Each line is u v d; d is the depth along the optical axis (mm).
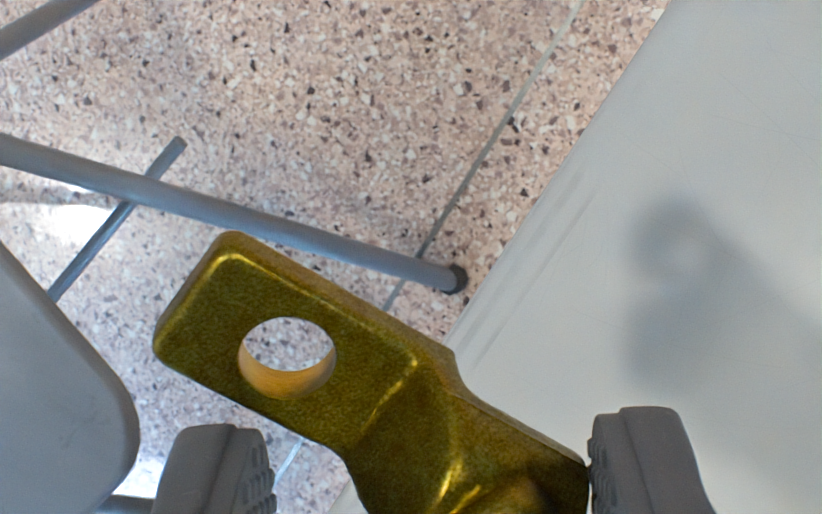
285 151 1178
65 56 1257
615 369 307
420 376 158
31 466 779
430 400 155
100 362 749
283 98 1167
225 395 159
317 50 1142
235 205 937
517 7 1058
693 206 291
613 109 298
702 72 283
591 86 1046
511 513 148
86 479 763
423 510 151
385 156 1137
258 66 1171
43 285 1332
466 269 1129
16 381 769
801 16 272
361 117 1139
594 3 1031
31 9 1262
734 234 288
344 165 1156
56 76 1267
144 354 1297
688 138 288
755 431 296
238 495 144
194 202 906
